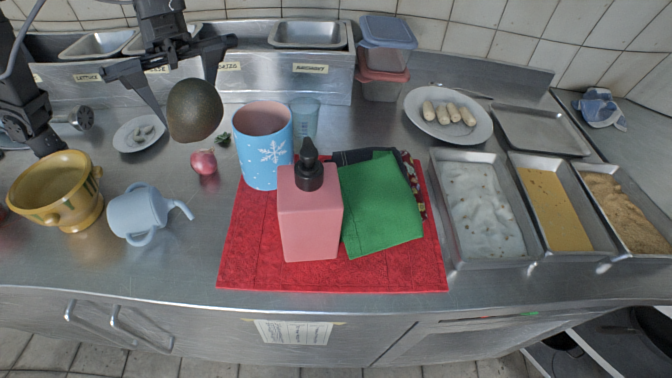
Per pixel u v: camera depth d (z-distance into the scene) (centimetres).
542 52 77.3
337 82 65.3
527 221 46.5
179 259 44.7
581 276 44.7
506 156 62.5
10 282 39.9
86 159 44.2
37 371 103.8
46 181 45.5
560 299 42.2
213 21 71.1
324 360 88.6
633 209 52.6
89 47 68.2
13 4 67.3
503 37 75.2
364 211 48.1
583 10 67.1
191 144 60.5
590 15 67.9
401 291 42.8
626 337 82.4
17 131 49.4
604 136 71.3
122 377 105.3
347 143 62.1
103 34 68.7
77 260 43.1
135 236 46.7
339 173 53.2
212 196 52.5
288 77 64.3
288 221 36.4
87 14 69.4
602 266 46.0
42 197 44.7
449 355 90.5
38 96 48.3
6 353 107.3
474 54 80.3
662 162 65.6
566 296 42.5
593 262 46.5
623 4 65.8
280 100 69.0
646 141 71.2
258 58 60.6
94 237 45.9
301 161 35.0
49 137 55.0
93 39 68.8
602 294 42.7
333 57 60.5
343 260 45.6
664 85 78.5
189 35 31.7
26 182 42.2
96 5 67.8
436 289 43.0
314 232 38.9
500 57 80.2
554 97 83.8
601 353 79.3
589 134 71.2
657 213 49.4
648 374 76.2
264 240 47.2
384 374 113.4
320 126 65.1
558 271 45.3
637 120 78.1
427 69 83.3
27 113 47.2
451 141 61.2
